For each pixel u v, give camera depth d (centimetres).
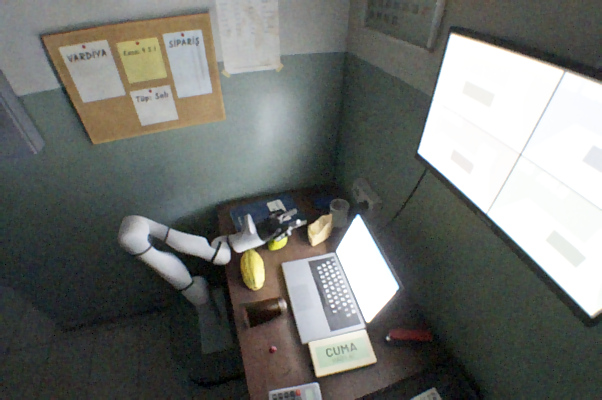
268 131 118.3
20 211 103.1
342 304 94.3
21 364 142.6
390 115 87.9
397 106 83.2
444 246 76.7
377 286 84.8
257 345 85.5
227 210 131.3
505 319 59.5
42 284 132.1
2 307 168.9
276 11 87.5
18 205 101.1
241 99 105.2
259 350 84.4
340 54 104.5
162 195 122.2
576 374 44.4
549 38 38.5
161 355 152.6
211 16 82.9
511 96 42.0
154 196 121.2
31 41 70.2
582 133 33.1
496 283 60.7
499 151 46.9
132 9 74.4
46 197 103.5
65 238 119.2
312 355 81.3
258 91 105.2
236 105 106.2
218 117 105.3
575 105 33.1
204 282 118.5
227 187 131.0
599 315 34.9
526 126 40.8
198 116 102.4
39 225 110.3
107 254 133.7
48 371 141.2
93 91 84.0
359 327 88.3
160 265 94.6
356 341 84.3
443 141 60.1
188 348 128.0
